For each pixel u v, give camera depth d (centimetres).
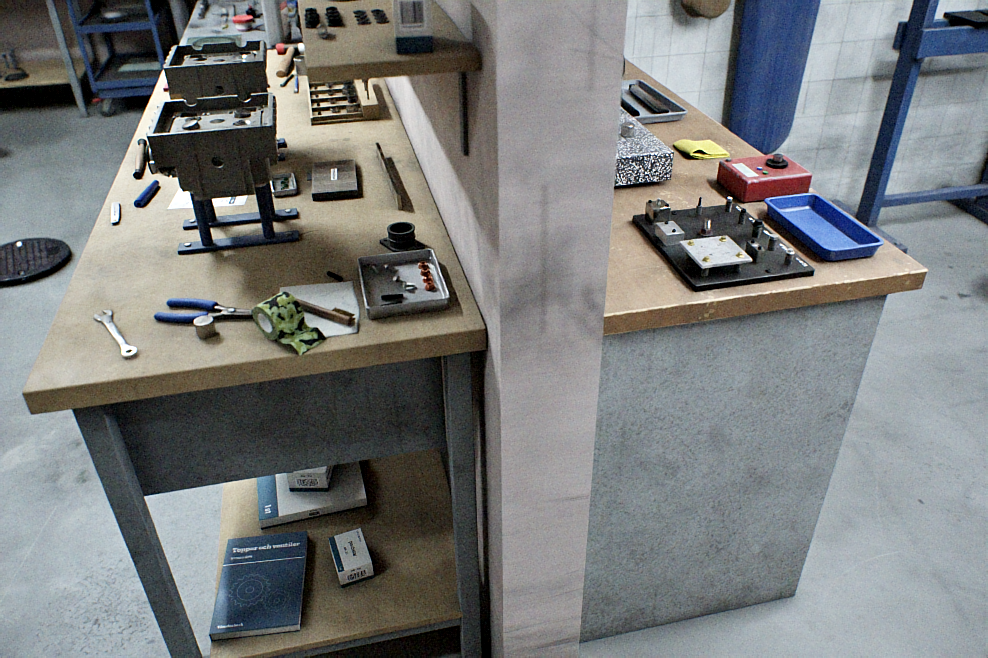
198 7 316.0
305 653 153.7
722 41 304.8
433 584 162.8
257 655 150.0
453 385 125.7
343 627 154.4
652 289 130.3
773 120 315.3
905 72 300.0
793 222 143.8
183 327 118.6
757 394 144.4
